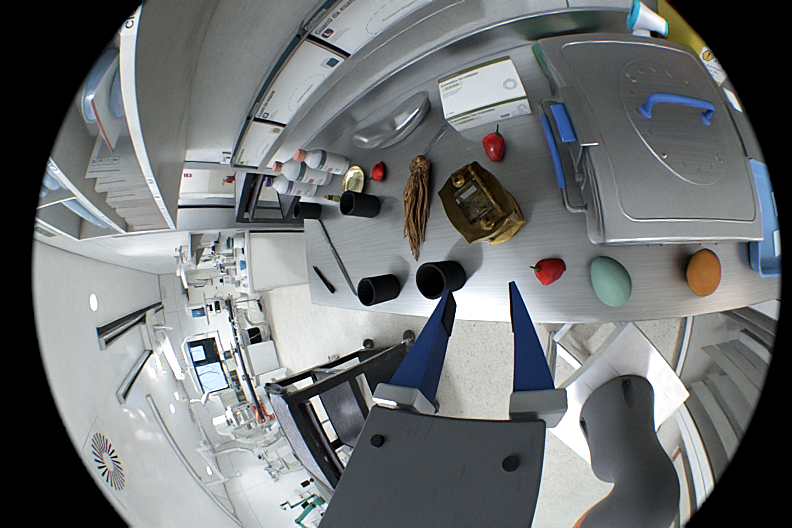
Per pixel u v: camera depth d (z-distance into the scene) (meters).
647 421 0.174
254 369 3.695
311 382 3.087
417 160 0.385
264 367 3.891
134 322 1.427
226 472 2.841
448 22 0.217
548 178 0.280
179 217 1.009
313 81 0.287
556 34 0.173
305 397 0.871
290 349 3.491
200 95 0.226
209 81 0.206
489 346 1.268
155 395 1.525
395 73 0.354
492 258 0.358
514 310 0.123
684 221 0.085
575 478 0.785
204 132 0.354
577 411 0.392
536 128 0.274
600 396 0.333
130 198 0.149
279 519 2.037
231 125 0.387
